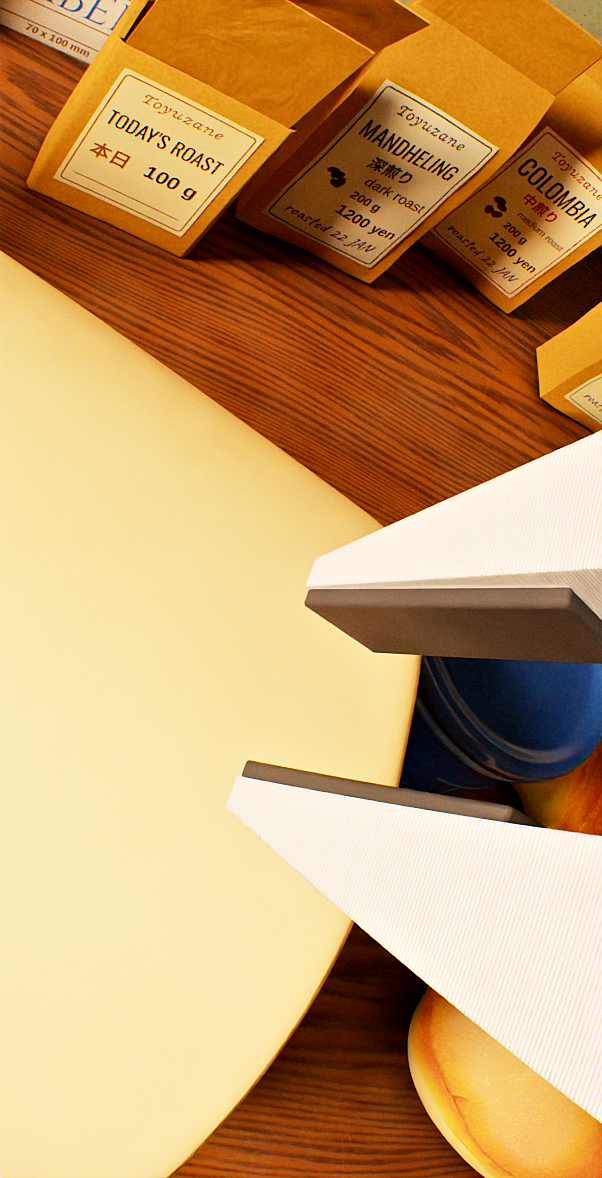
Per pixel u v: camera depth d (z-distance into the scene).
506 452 0.552
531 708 0.344
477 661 0.336
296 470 0.201
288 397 0.464
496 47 0.396
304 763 0.152
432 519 0.092
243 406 0.445
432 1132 0.363
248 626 0.157
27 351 0.156
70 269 0.415
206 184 0.411
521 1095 0.333
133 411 0.166
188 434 0.174
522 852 0.067
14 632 0.131
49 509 0.142
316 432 0.467
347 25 0.312
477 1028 0.344
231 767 0.144
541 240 0.546
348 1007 0.364
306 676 0.160
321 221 0.481
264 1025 0.142
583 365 0.563
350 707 0.163
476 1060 0.338
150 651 0.143
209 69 0.351
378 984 0.376
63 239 0.419
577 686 0.364
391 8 0.289
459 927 0.067
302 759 0.152
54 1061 0.131
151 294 0.438
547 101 0.420
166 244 0.447
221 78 0.355
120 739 0.136
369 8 0.294
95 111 0.374
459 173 0.450
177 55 0.345
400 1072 0.366
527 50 0.396
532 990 0.060
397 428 0.503
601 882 0.061
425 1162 0.355
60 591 0.137
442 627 0.093
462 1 0.373
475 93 0.412
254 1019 0.141
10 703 0.129
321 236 0.492
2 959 0.126
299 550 0.175
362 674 0.169
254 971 0.141
